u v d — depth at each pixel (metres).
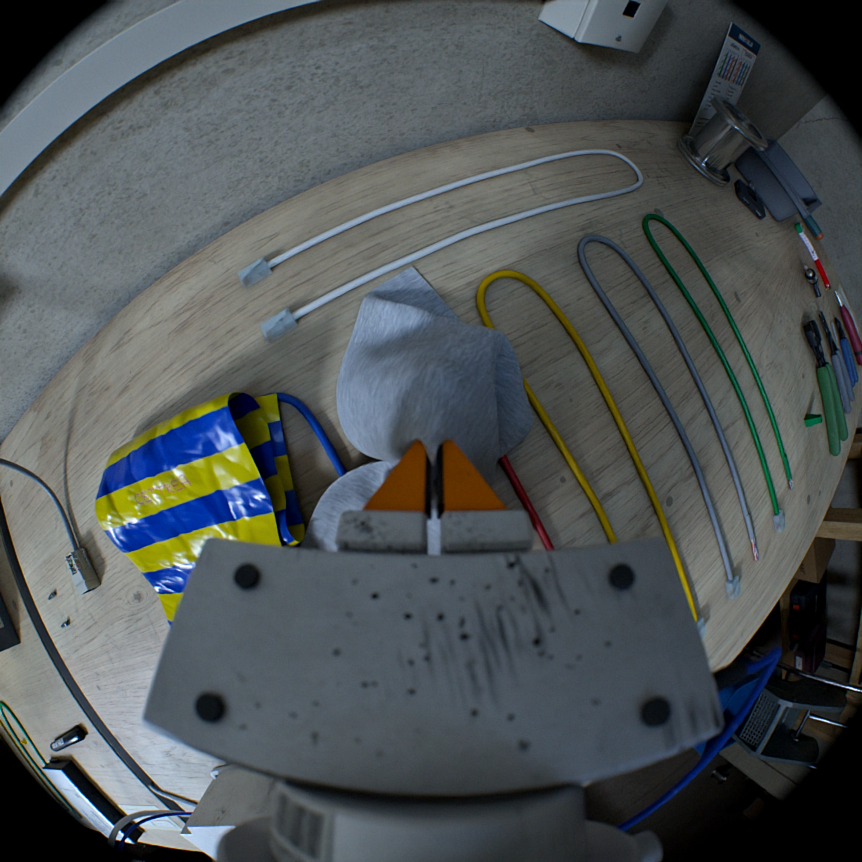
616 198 0.242
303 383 0.204
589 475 0.207
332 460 0.194
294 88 0.137
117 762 0.138
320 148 0.198
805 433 0.231
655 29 0.127
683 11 0.093
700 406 0.220
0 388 0.147
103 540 0.179
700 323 0.231
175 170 0.143
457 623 0.056
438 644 0.053
